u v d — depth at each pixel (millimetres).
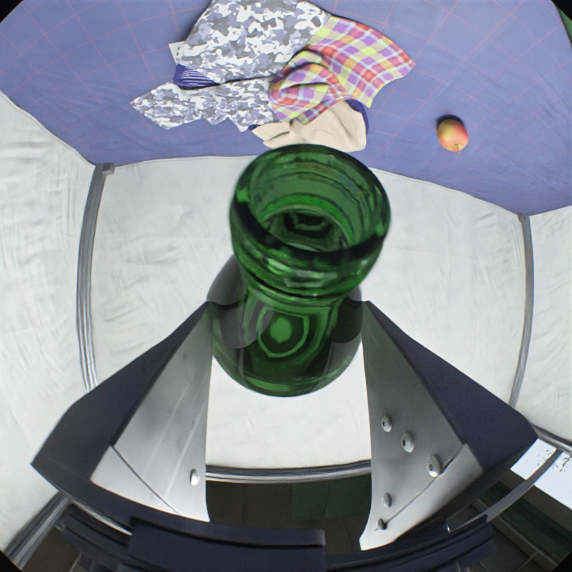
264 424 537
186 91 256
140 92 262
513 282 617
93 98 233
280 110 289
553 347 469
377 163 531
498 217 606
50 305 364
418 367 56
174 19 136
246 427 533
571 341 384
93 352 492
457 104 254
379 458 68
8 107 112
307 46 196
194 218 525
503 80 152
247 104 310
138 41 154
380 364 77
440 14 99
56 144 297
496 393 612
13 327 243
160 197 517
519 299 620
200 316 84
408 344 66
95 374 488
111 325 507
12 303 245
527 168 336
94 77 186
